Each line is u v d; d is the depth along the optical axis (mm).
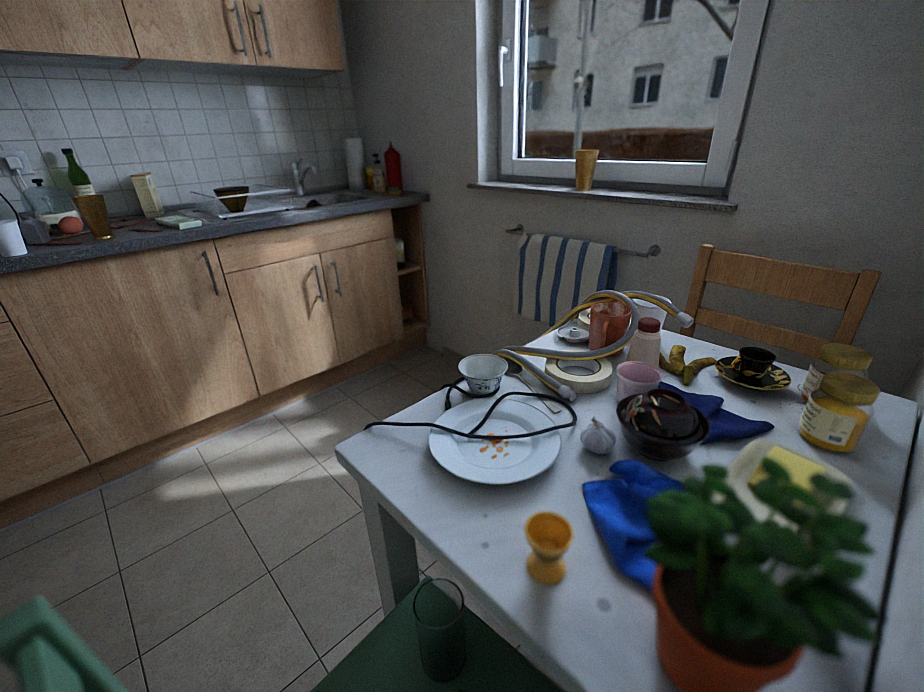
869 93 949
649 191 1458
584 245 1499
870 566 460
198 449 1817
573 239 1536
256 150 2091
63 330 1364
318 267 1892
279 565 1313
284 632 1135
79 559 1357
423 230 2273
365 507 714
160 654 1097
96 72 1636
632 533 480
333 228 1884
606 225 1507
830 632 283
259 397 1959
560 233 1657
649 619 419
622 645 399
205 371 1700
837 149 1016
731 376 787
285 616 1173
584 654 394
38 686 284
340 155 2385
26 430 1377
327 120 2279
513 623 425
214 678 1044
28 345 1318
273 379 1910
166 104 1806
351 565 1304
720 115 1240
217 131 1958
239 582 1267
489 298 2075
